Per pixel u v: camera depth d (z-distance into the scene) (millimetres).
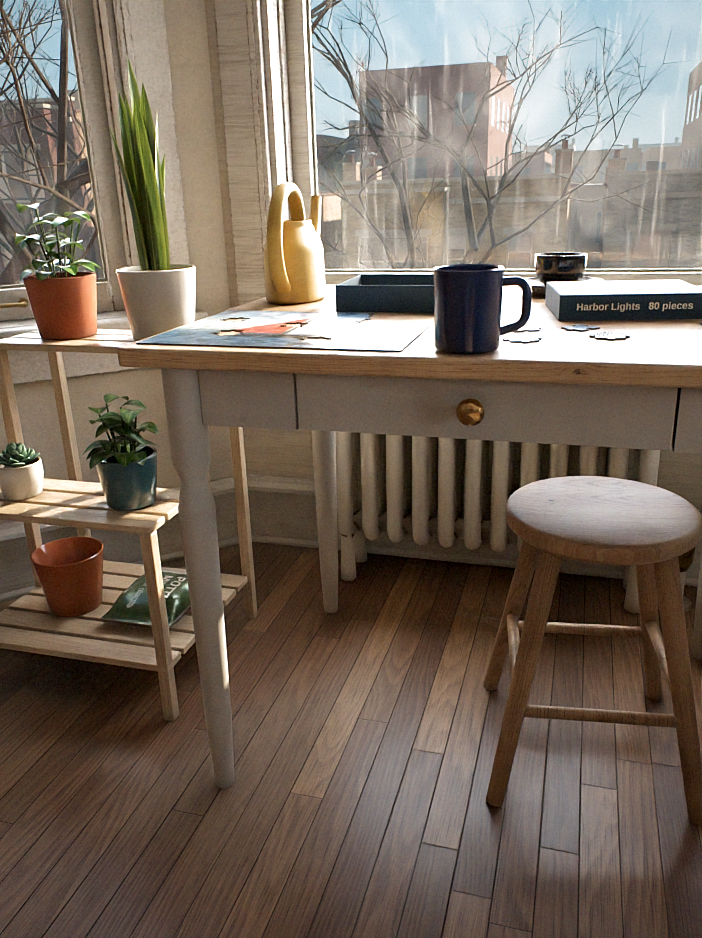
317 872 1131
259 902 1087
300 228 1343
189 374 1047
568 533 1131
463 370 900
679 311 1097
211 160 1872
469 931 1037
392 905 1077
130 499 1383
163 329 1465
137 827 1221
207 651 1196
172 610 1537
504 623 1439
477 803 1248
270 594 1909
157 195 1417
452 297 892
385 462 1950
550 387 930
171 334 1087
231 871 1137
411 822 1214
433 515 1961
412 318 1179
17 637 1529
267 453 2113
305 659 1641
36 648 1493
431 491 1892
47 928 1060
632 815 1217
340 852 1164
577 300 1107
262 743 1396
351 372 938
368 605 1845
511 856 1149
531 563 1358
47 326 1528
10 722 1474
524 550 1352
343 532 1913
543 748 1364
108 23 1688
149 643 1495
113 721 1467
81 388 1877
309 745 1387
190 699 1523
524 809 1233
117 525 1341
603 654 1630
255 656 1656
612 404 917
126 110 1379
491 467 1951
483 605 1831
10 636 1533
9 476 1434
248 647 1690
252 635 1735
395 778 1305
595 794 1260
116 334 1597
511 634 1358
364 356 929
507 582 1934
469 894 1090
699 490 1830
